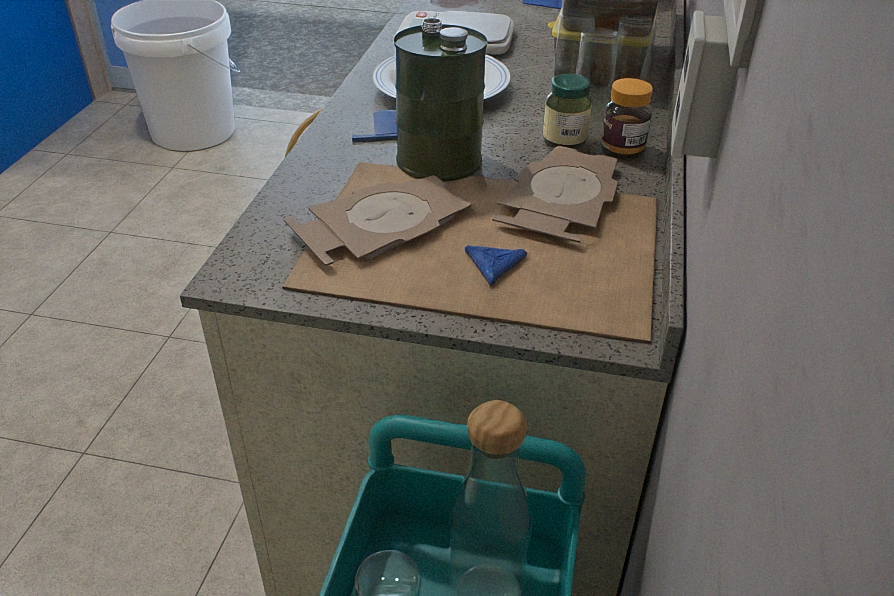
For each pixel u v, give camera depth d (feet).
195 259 7.914
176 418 6.317
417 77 3.480
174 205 8.652
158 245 8.087
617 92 3.782
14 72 9.091
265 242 3.380
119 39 8.741
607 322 2.990
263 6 13.256
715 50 2.402
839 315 1.109
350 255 3.294
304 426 3.432
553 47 5.008
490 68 4.600
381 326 2.980
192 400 6.466
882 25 1.106
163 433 6.198
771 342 1.481
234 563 5.341
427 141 3.635
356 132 4.131
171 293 7.505
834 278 1.156
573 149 3.902
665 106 4.396
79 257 7.919
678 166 3.508
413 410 3.226
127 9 9.214
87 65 10.292
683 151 2.615
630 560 3.484
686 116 2.532
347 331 3.029
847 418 1.017
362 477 3.560
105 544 5.442
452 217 3.494
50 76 9.673
